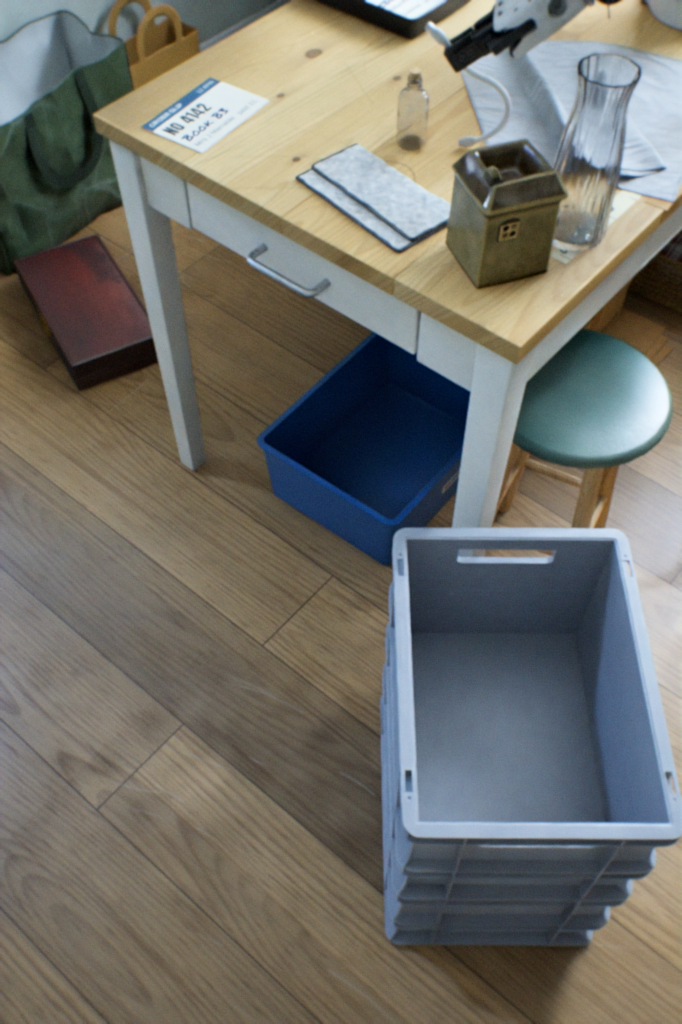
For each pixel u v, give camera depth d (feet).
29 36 7.373
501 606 4.540
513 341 3.526
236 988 4.526
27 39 7.375
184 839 4.932
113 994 4.512
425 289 3.691
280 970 4.571
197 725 5.295
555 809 4.216
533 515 6.121
